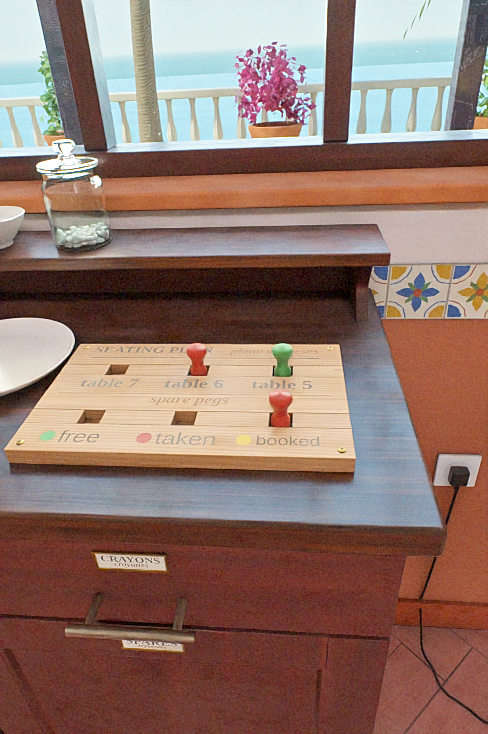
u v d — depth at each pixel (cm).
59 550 49.8
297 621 52.5
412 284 84.1
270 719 64.6
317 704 62.2
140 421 52.3
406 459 48.1
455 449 102.1
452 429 99.5
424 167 85.0
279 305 78.4
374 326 71.1
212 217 81.6
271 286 82.7
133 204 79.8
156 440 49.5
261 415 52.1
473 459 101.9
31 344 69.8
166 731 69.1
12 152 93.6
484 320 86.7
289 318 74.5
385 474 46.6
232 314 76.6
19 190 84.9
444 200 75.3
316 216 80.0
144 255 69.9
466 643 128.4
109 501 45.4
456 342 89.4
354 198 76.3
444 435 100.5
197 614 53.5
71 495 46.3
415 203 76.0
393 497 44.2
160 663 60.7
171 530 43.7
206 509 44.1
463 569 121.0
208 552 47.9
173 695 63.5
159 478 47.6
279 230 76.5
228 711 64.5
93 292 86.2
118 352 64.7
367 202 76.4
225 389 56.4
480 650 126.7
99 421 54.9
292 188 76.8
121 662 61.3
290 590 49.9
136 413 53.5
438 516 42.2
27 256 71.9
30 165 90.6
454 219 78.3
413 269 82.7
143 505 44.8
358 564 46.9
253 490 45.7
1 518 44.9
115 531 44.4
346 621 51.8
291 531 42.4
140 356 63.6
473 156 83.4
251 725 65.9
